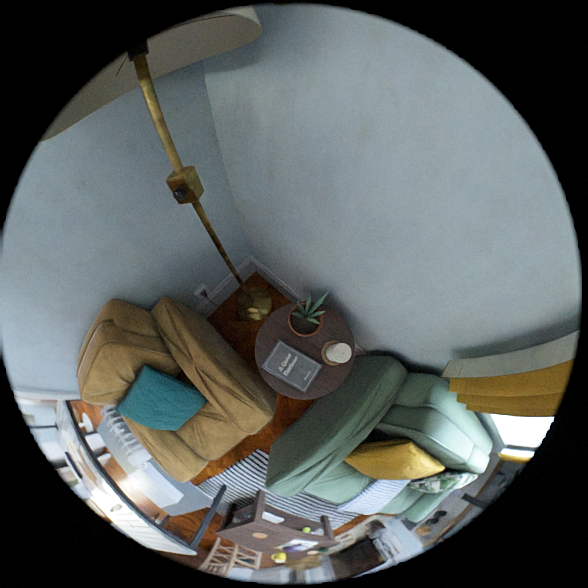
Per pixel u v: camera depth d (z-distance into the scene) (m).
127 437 0.362
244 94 0.186
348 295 0.620
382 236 0.318
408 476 0.243
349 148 0.210
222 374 0.531
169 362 0.535
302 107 0.177
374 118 0.133
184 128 0.262
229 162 0.460
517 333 0.109
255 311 1.200
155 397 0.396
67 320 0.226
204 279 0.905
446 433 0.250
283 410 0.979
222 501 0.569
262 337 0.619
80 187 0.121
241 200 0.635
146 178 0.298
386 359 0.602
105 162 0.147
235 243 0.919
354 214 0.330
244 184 0.523
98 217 0.230
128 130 0.134
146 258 0.492
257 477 0.738
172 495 0.350
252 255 1.137
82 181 0.117
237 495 0.629
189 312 0.789
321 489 0.437
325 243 0.490
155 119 0.110
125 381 0.356
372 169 0.216
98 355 0.252
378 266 0.394
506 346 0.145
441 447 0.227
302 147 0.267
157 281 0.610
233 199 0.669
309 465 0.402
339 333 0.630
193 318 0.769
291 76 0.116
